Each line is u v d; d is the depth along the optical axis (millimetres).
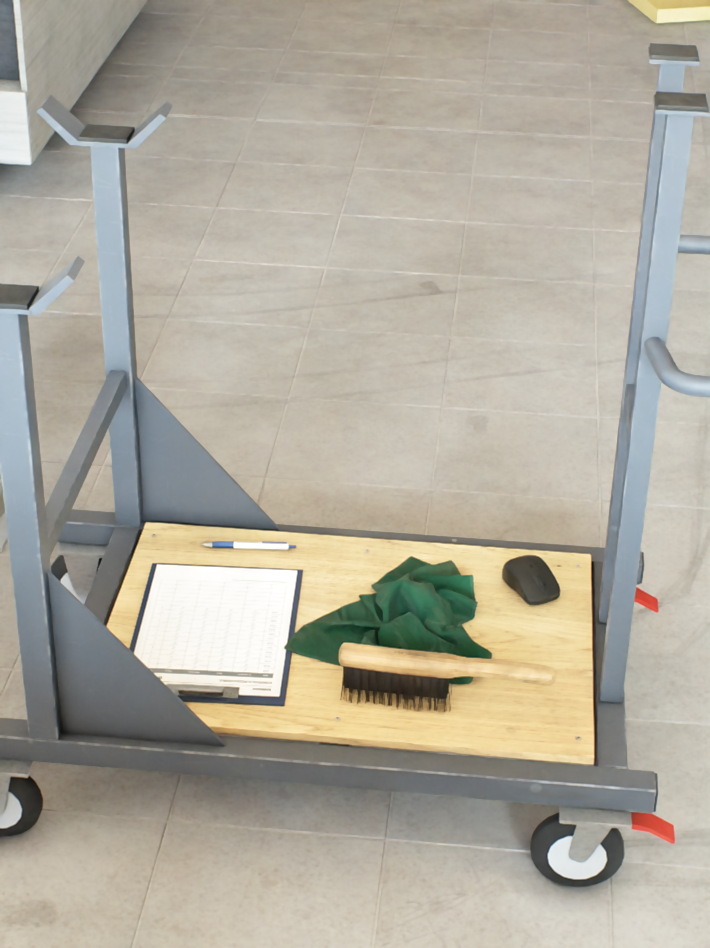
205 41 5381
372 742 2288
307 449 3309
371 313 3805
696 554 3030
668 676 2738
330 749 2286
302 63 5220
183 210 4267
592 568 2676
